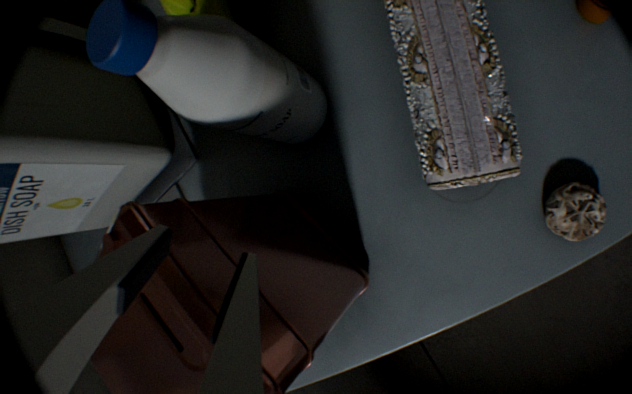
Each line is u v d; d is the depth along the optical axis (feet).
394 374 4.022
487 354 3.550
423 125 0.586
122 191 1.155
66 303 0.191
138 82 1.217
